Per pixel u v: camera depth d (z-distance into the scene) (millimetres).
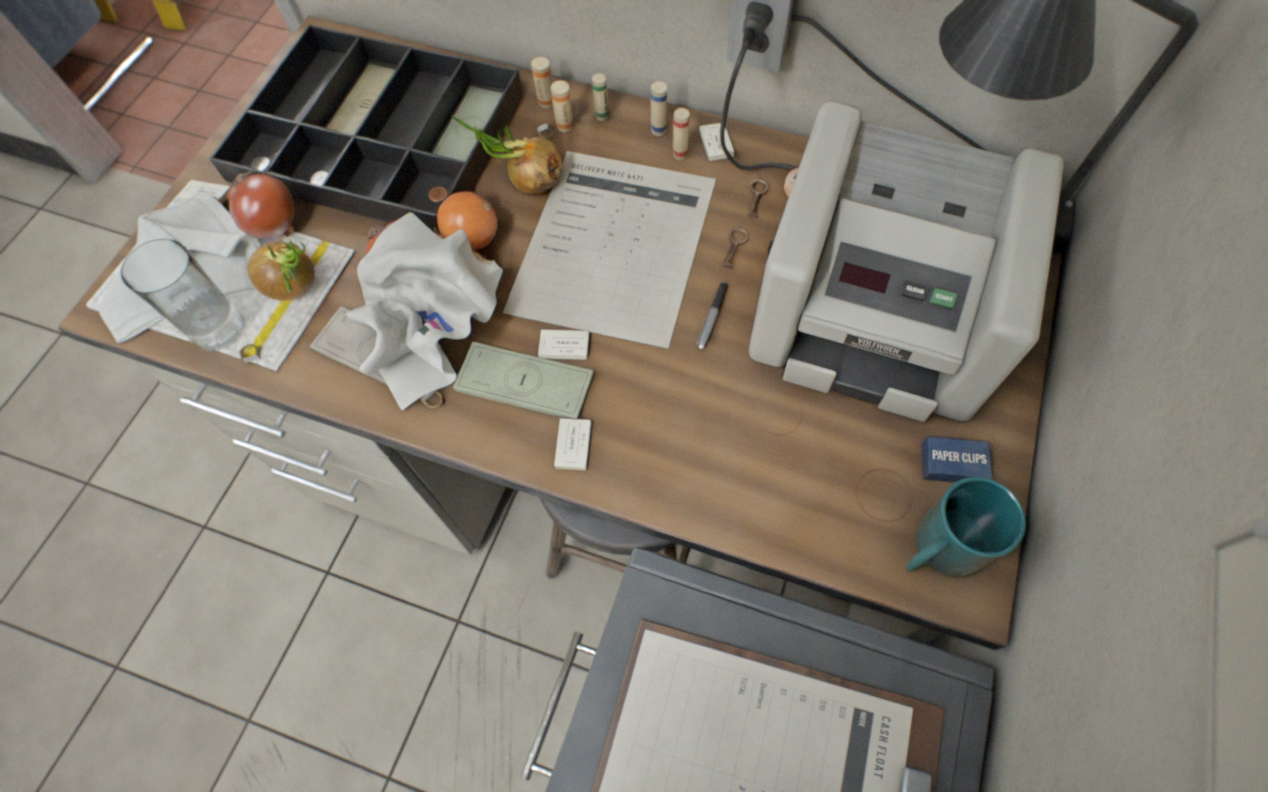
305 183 1009
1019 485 864
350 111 1115
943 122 1003
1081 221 985
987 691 778
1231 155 652
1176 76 824
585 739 761
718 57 1044
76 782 1412
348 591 1562
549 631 1525
